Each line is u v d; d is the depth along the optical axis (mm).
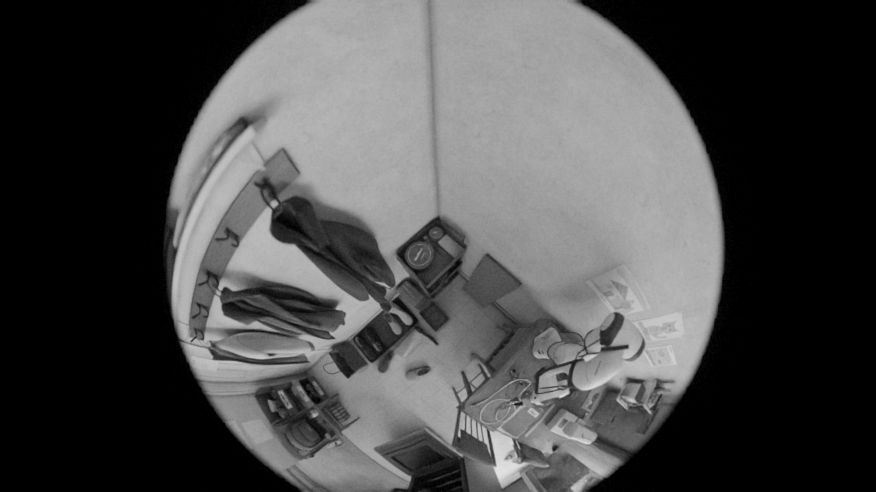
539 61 164
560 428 454
